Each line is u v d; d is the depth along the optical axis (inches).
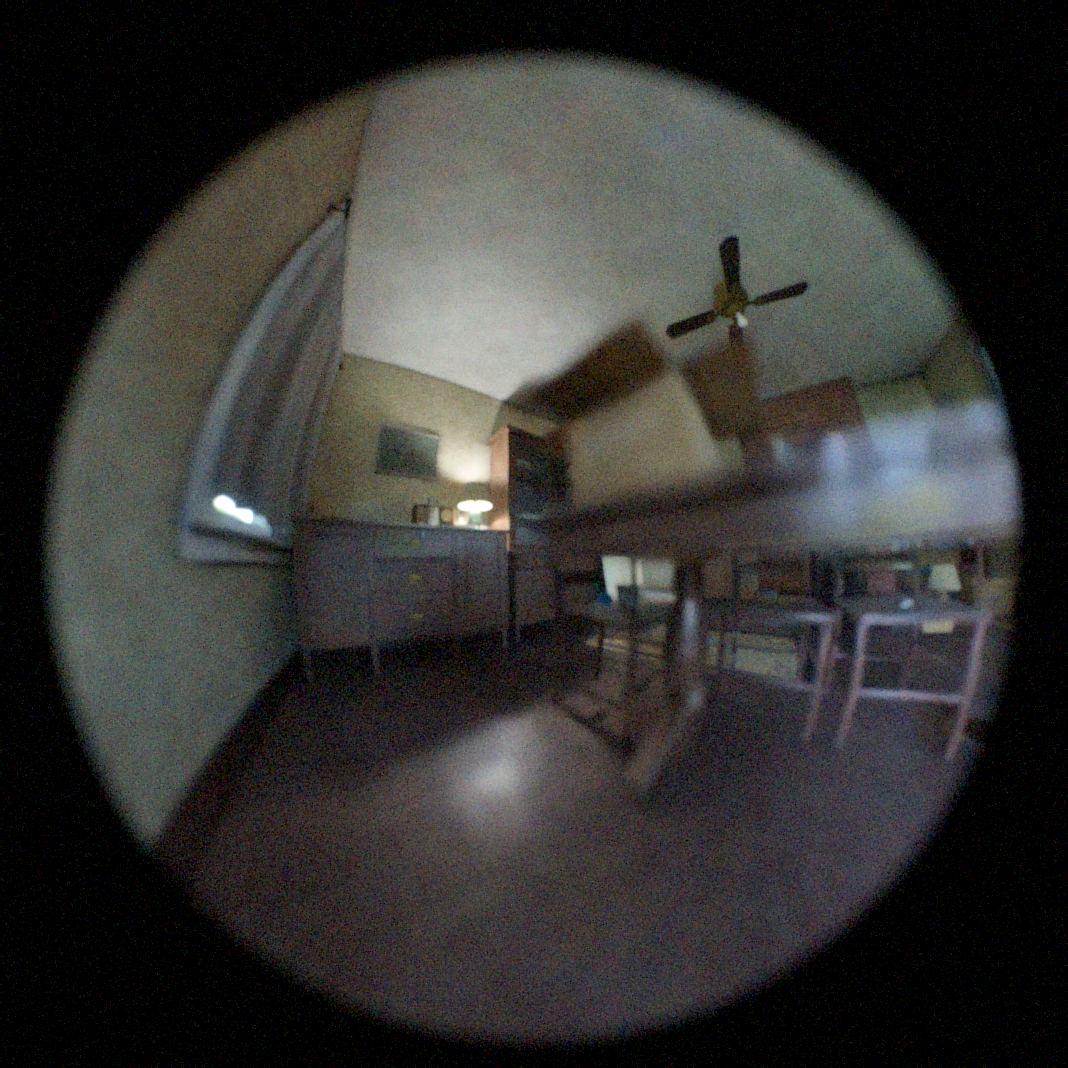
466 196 21.15
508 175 17.93
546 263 37.84
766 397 73.61
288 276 14.03
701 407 17.78
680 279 37.07
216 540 15.20
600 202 22.61
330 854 8.37
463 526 61.13
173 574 9.21
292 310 16.34
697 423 15.28
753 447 83.44
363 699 34.35
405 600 50.78
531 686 44.24
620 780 19.45
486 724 31.61
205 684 11.18
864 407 45.32
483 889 8.71
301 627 35.86
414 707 34.58
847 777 8.49
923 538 10.26
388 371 65.17
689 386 15.35
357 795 15.27
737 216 17.59
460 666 53.88
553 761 23.67
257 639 23.85
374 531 47.40
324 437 53.47
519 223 27.90
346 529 43.58
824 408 54.84
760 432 79.80
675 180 15.20
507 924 6.26
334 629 40.26
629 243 30.76
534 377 82.10
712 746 21.05
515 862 11.14
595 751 24.81
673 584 26.98
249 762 13.27
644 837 12.19
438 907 6.88
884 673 17.36
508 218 26.67
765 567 32.09
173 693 7.04
